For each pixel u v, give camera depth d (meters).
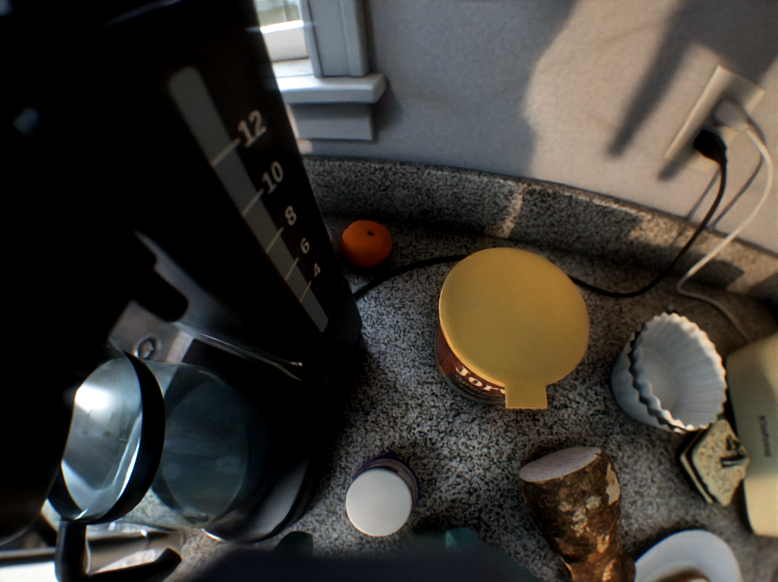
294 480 0.213
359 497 0.187
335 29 0.211
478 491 0.238
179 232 0.071
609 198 0.300
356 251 0.345
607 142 0.251
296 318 0.147
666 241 0.306
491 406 0.280
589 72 0.200
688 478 0.205
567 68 0.205
